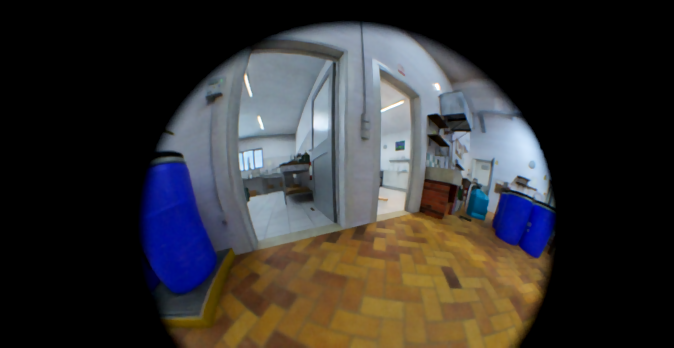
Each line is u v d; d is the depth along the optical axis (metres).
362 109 0.818
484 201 1.567
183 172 0.239
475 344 0.197
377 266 0.762
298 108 2.431
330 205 1.395
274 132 3.850
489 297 0.367
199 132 0.285
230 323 0.307
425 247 0.942
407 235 1.153
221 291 0.445
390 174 4.976
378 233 1.197
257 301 0.465
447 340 0.274
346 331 0.390
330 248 0.957
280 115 2.597
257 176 4.266
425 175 1.662
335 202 1.332
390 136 4.816
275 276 0.647
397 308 0.476
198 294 0.299
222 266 0.544
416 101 1.067
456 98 0.874
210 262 0.457
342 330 0.394
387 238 1.103
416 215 1.765
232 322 0.316
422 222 1.491
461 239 1.036
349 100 0.722
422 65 0.667
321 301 0.525
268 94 1.426
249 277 0.603
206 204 0.529
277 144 4.420
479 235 1.103
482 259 0.686
